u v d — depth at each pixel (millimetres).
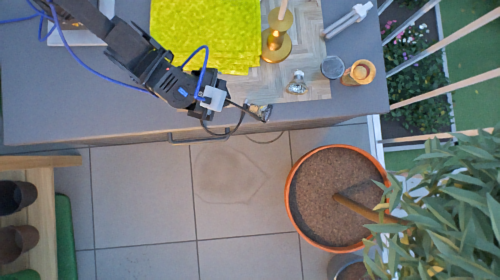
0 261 990
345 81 792
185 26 792
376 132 1228
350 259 1122
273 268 1286
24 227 1036
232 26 792
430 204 331
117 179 1311
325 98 795
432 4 817
